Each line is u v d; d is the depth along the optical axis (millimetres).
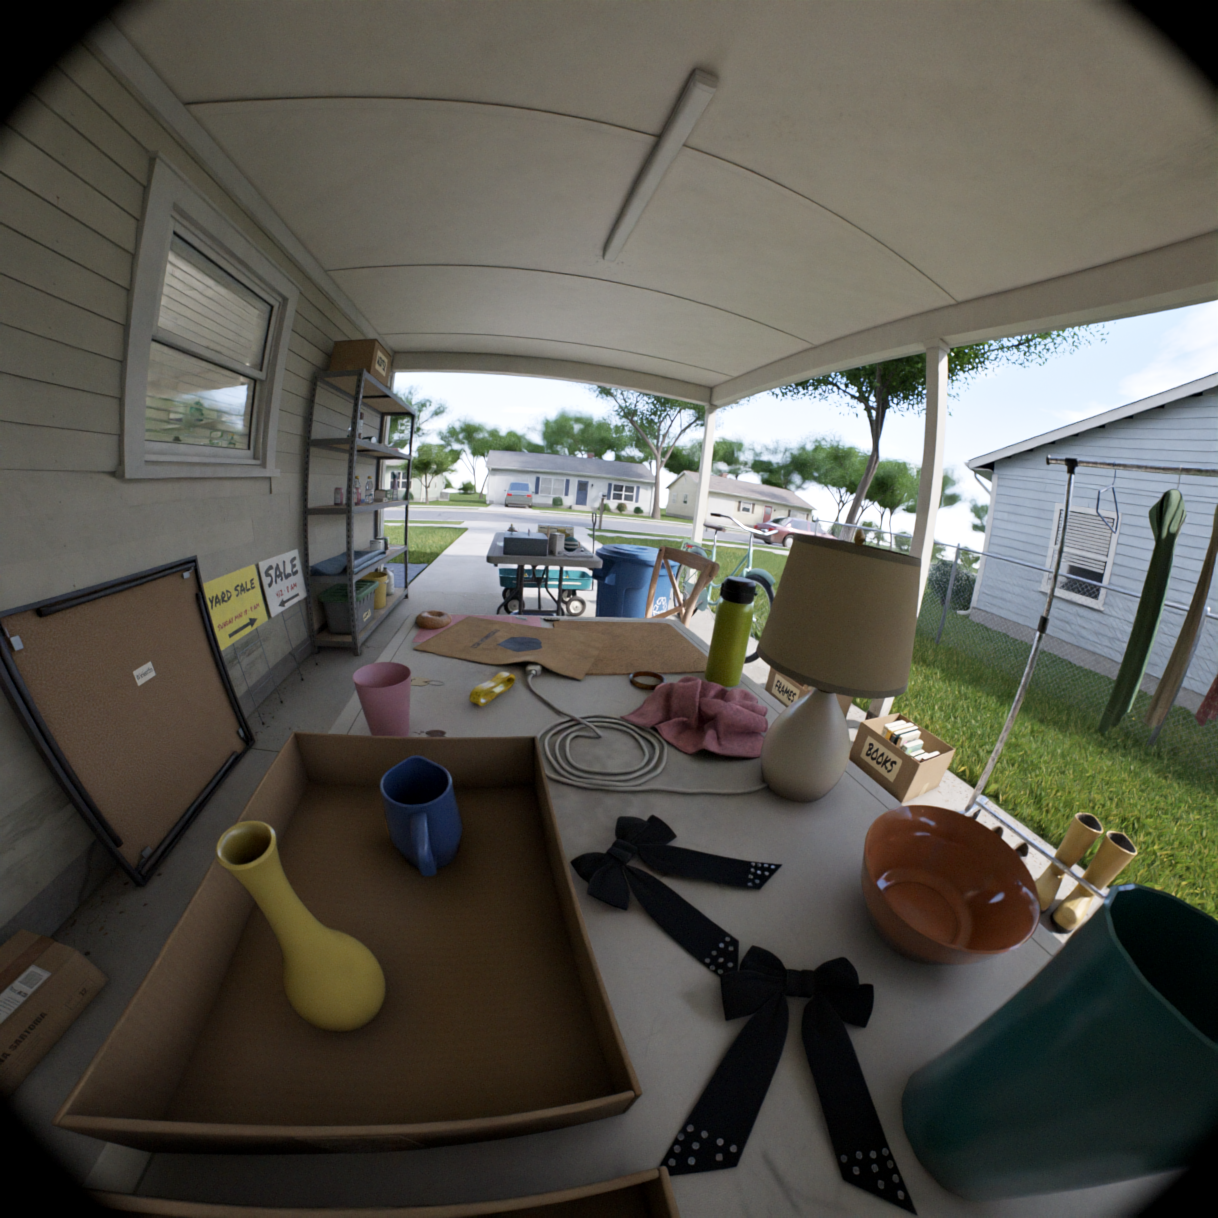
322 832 298
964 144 486
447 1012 175
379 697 439
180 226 531
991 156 481
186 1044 83
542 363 3509
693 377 3736
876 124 542
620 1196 81
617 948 257
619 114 696
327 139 620
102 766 514
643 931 275
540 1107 124
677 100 622
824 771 423
